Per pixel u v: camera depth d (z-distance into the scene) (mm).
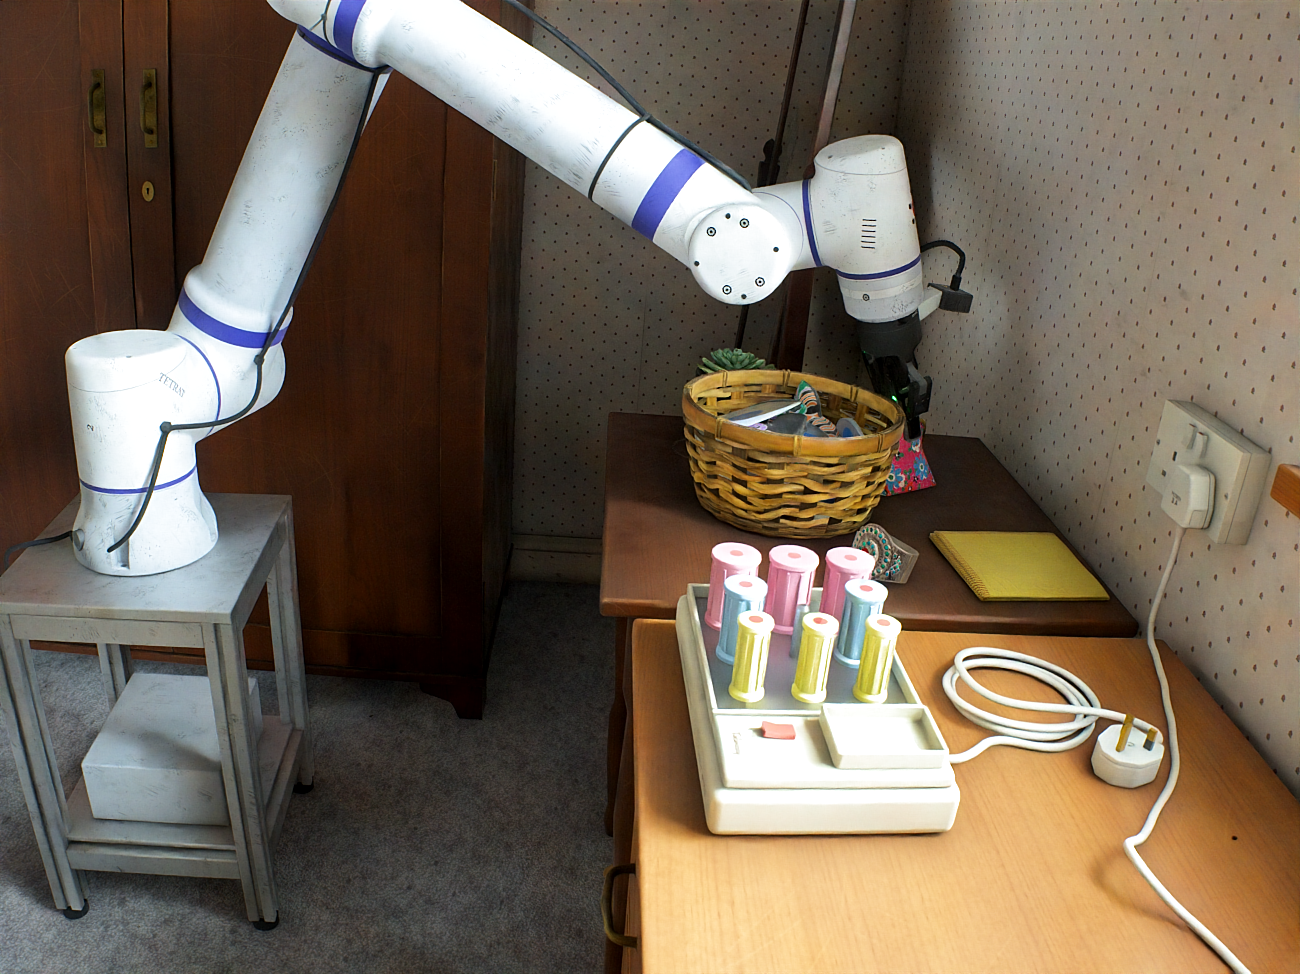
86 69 1467
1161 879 651
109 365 1177
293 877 1530
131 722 1444
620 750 1624
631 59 2069
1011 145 1480
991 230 1557
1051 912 620
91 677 1939
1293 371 813
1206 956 586
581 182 1032
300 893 1501
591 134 1003
